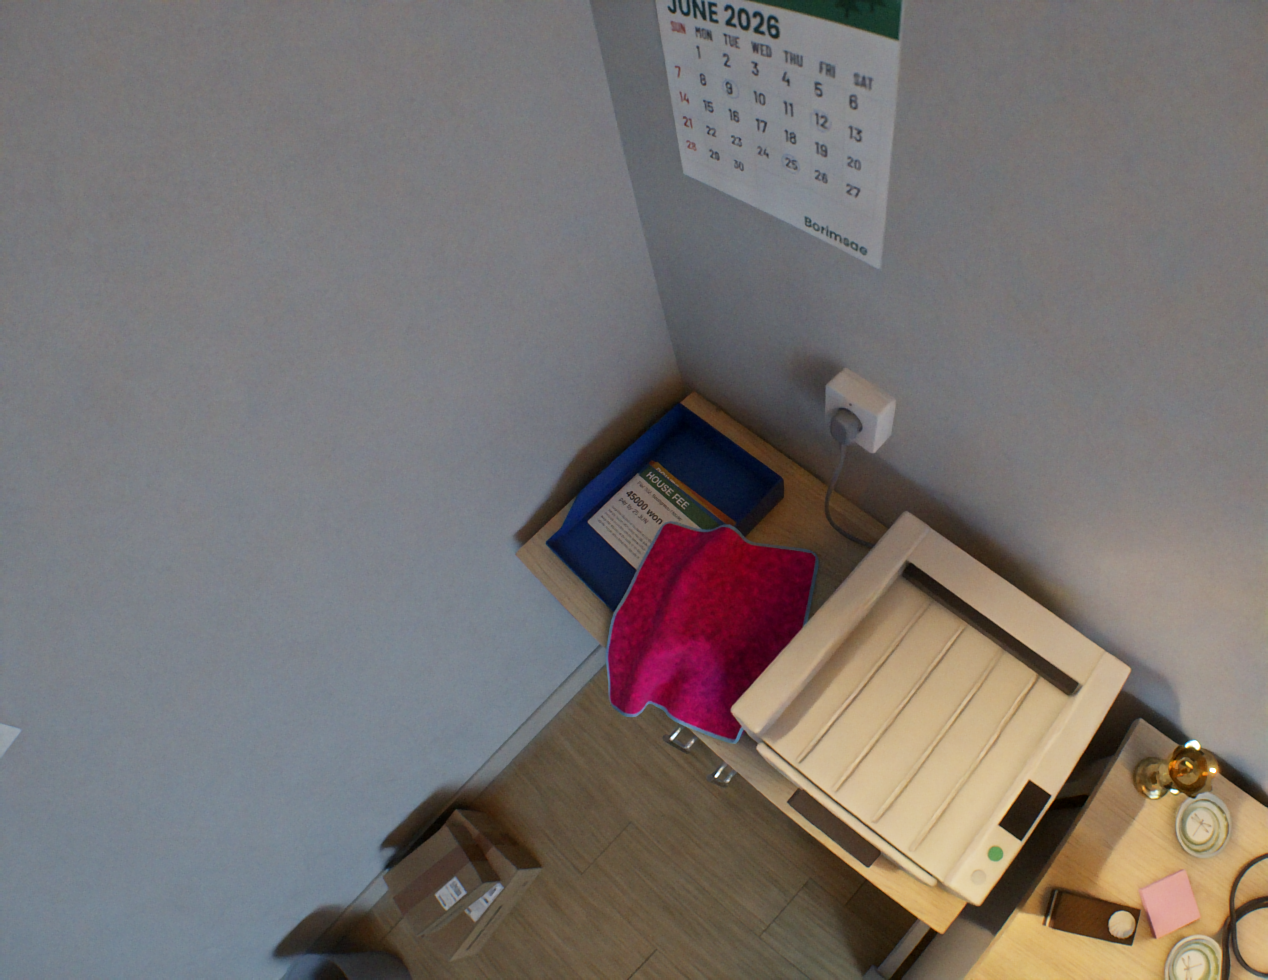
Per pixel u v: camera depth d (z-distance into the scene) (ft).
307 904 3.393
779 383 3.166
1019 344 1.922
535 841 4.538
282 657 2.428
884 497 3.275
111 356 1.278
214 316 1.530
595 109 2.315
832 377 2.799
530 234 2.453
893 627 2.658
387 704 3.252
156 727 1.909
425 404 2.493
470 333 2.494
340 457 2.248
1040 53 1.210
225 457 1.793
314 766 2.926
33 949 1.455
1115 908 2.274
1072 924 2.252
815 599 3.264
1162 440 1.775
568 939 4.152
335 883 3.587
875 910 4.344
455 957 3.682
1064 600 2.782
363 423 2.267
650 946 4.165
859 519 3.496
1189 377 1.559
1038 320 1.800
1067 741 2.272
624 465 3.542
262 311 1.670
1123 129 1.217
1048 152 1.388
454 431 2.715
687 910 4.324
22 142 0.794
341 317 1.945
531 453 3.244
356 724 3.092
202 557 1.865
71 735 1.529
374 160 1.720
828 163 1.882
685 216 2.639
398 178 1.832
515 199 2.288
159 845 2.087
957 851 2.194
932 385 2.368
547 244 2.558
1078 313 1.680
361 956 3.564
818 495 3.570
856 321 2.400
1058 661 2.449
